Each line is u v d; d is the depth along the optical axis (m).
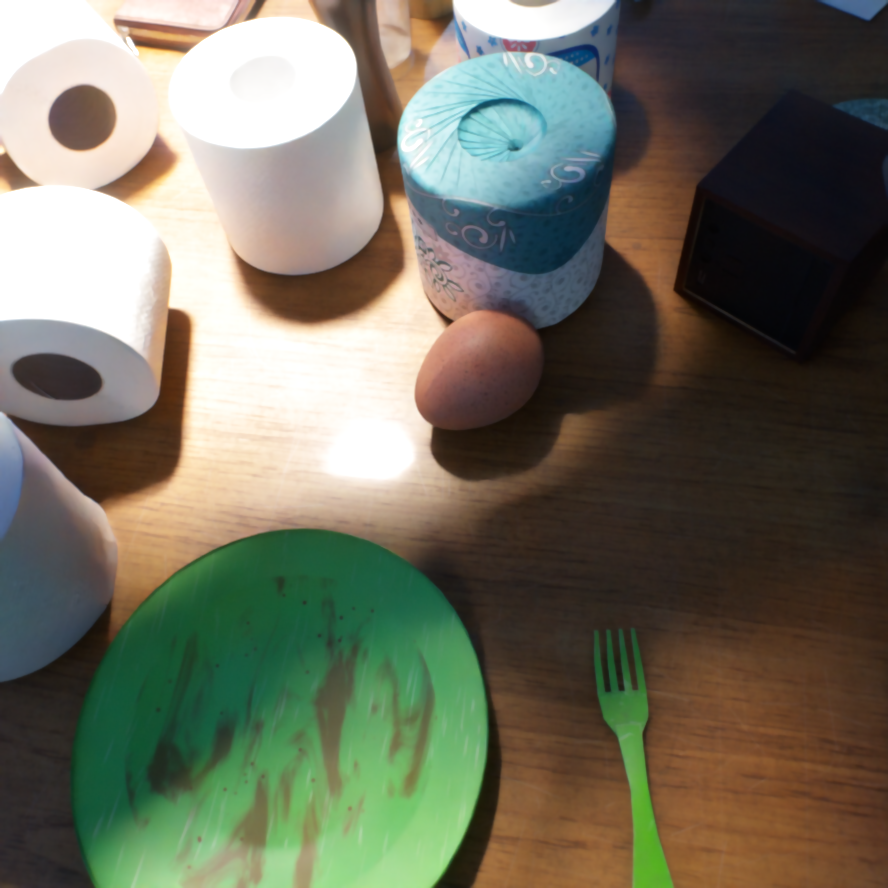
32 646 0.434
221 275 0.570
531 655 0.431
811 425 0.476
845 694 0.408
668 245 0.545
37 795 0.423
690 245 0.489
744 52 0.620
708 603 0.435
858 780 0.391
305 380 0.523
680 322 0.517
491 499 0.473
